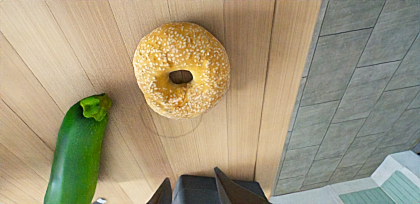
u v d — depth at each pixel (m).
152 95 0.143
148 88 0.139
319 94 1.412
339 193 2.313
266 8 0.135
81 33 0.130
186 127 0.199
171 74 0.158
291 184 2.273
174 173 0.249
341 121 1.645
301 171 2.106
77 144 0.145
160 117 0.186
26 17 0.120
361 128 1.746
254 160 0.254
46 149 0.194
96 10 0.123
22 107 0.160
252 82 0.174
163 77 0.138
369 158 2.119
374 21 1.105
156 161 0.229
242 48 0.152
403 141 1.986
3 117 0.164
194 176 0.254
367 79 1.379
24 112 0.163
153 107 0.152
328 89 1.392
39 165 0.207
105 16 0.125
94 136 0.149
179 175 0.254
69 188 0.168
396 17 1.107
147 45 0.120
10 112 0.161
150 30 0.134
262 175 0.281
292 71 0.172
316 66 1.251
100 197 0.263
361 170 2.279
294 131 1.648
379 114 1.651
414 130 1.882
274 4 0.136
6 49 0.130
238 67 0.162
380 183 2.295
